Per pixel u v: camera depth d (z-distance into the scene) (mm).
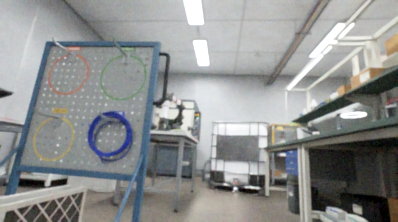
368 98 1811
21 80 2813
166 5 3435
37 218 693
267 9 3361
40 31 3069
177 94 6130
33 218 674
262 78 5966
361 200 1360
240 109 5818
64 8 3502
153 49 1116
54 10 3303
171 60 5456
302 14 3417
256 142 3367
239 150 3436
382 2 3065
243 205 2443
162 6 3465
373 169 1928
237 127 3598
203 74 6190
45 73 1154
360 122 2134
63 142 1044
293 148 2054
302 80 5826
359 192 2106
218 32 4082
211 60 5296
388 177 1723
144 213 1848
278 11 3387
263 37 4138
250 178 3299
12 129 2150
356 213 1404
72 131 1053
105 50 1147
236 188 3353
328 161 1851
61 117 1076
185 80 6209
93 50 1156
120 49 1049
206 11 3511
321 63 5029
